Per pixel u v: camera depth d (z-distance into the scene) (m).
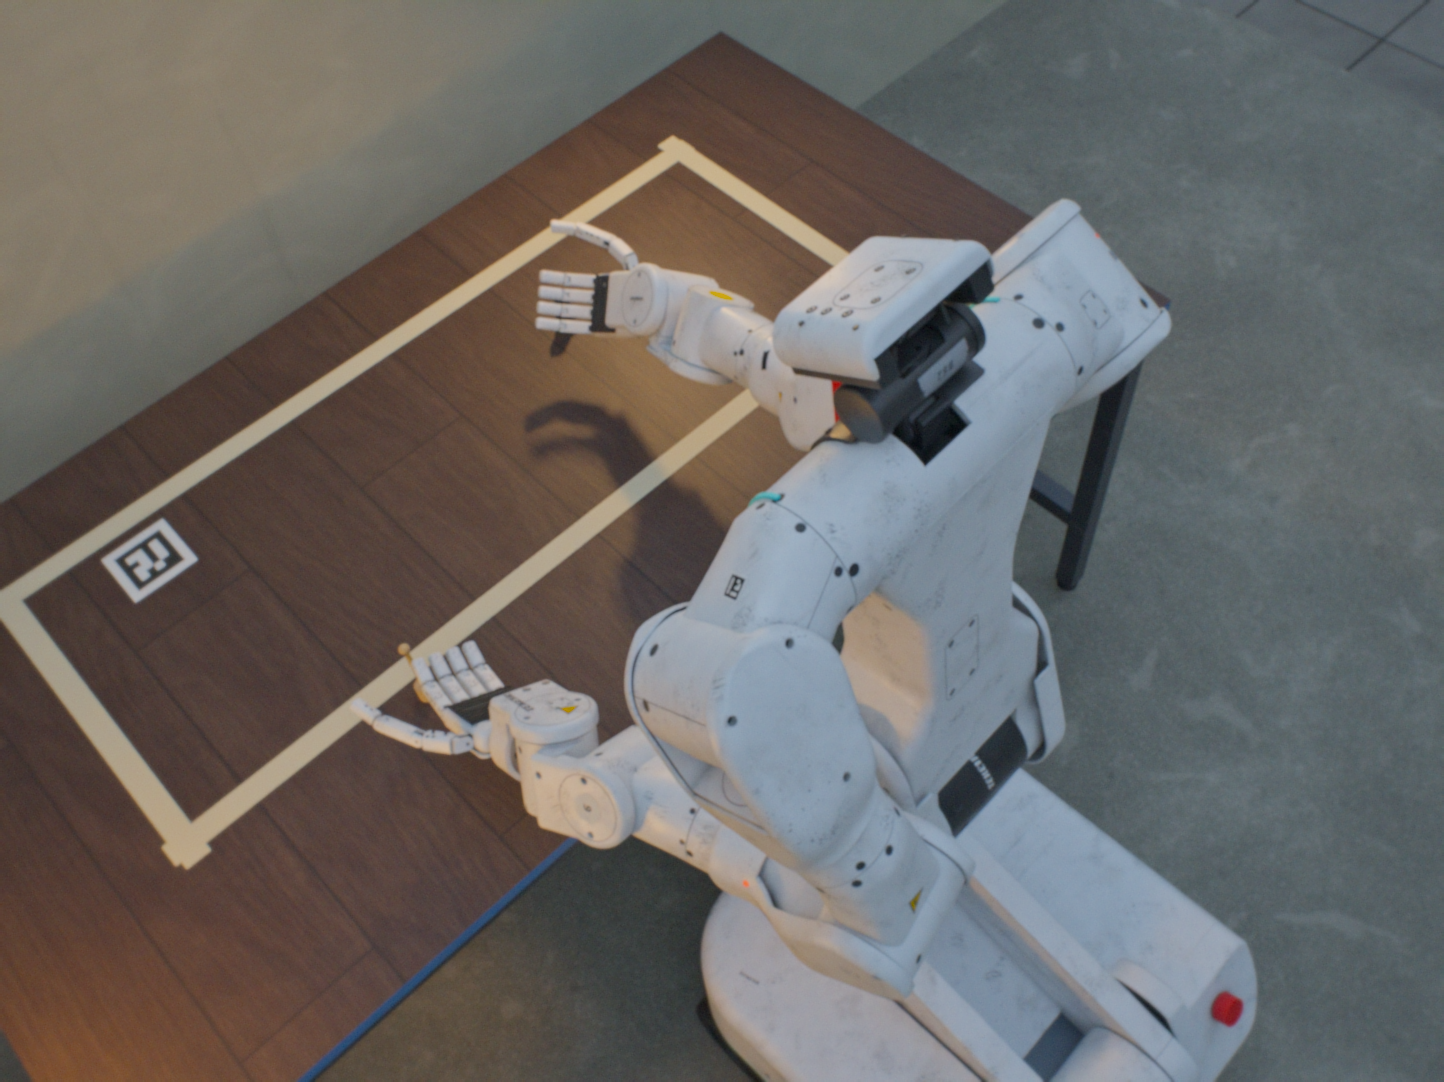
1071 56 3.238
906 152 2.032
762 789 0.869
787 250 1.934
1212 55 3.206
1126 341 1.066
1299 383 2.649
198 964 1.414
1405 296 2.754
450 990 2.101
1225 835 2.157
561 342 1.864
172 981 1.405
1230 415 2.616
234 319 2.275
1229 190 2.954
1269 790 2.193
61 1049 1.374
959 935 1.763
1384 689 2.278
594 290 1.729
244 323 2.294
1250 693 2.290
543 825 1.240
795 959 1.716
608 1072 2.018
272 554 1.698
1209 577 2.420
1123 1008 1.640
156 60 1.911
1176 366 2.692
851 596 0.923
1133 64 3.207
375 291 1.942
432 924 1.421
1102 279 1.067
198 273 2.170
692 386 1.805
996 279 1.078
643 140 2.085
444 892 1.439
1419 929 2.056
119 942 1.432
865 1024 1.666
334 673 1.597
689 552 1.659
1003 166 3.043
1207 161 3.009
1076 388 1.024
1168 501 2.516
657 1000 2.072
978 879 1.666
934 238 1.928
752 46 2.795
